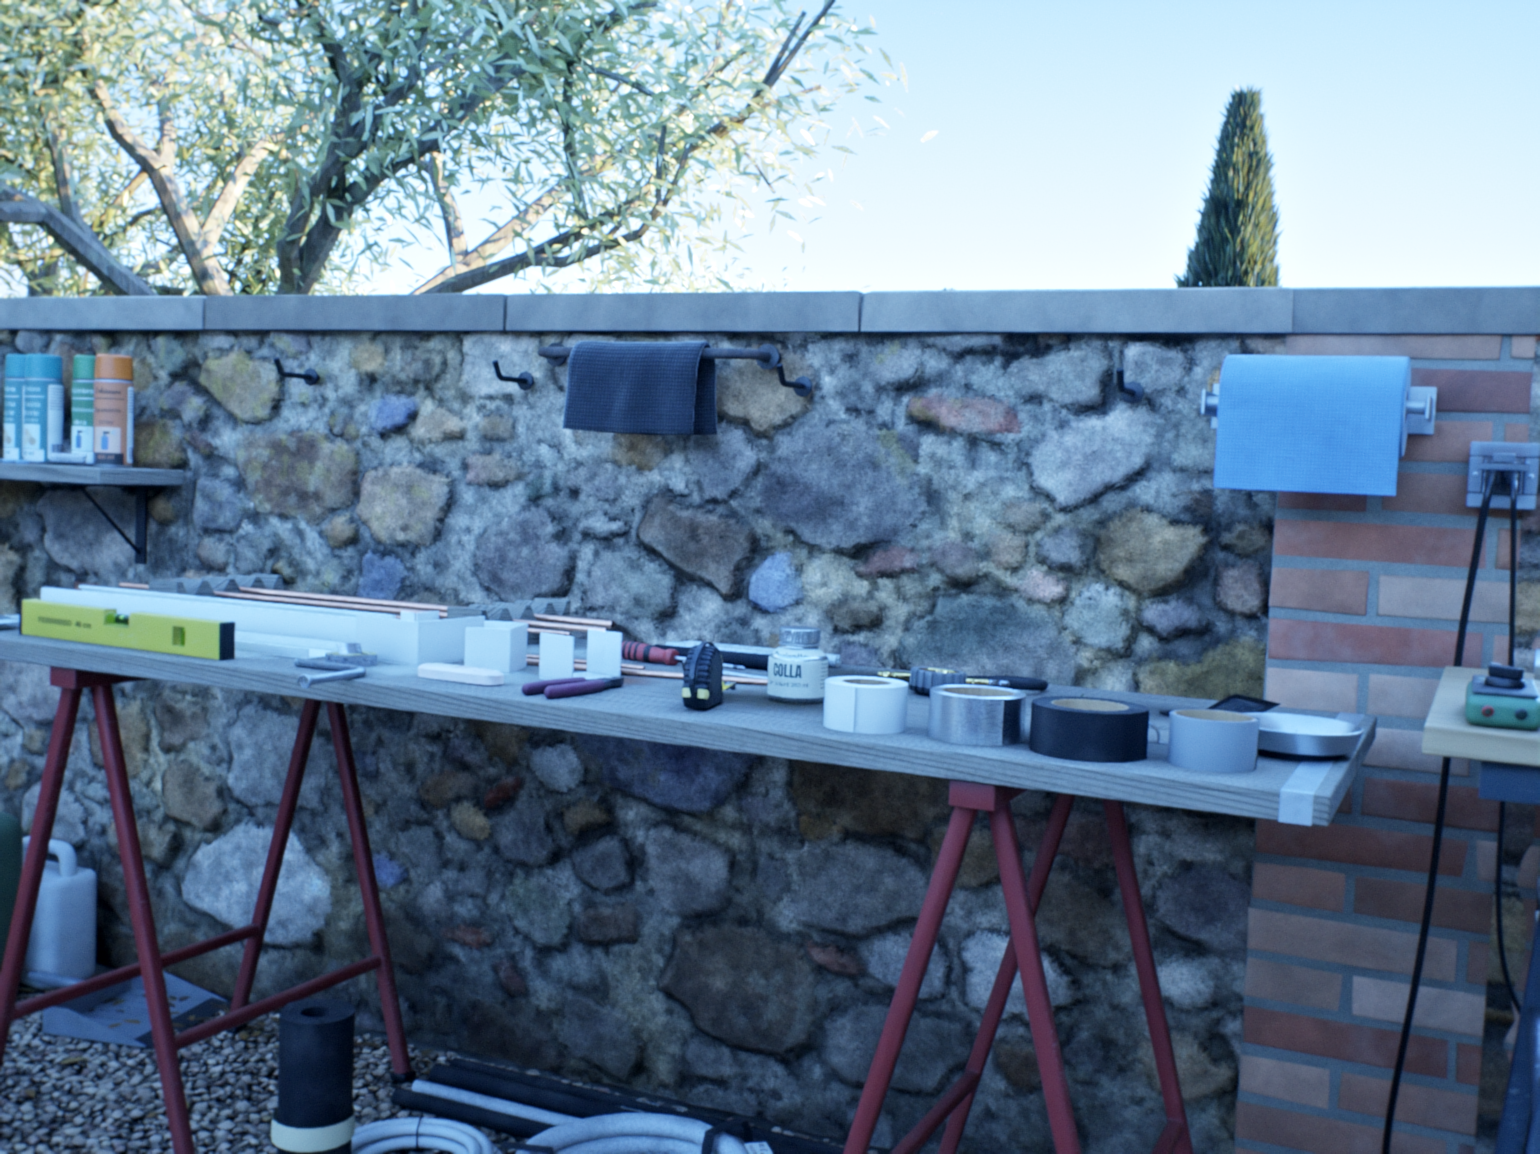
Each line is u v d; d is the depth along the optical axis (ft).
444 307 8.743
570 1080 9.589
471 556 8.843
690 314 8.113
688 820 8.423
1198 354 7.168
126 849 7.215
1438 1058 6.818
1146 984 6.838
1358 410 6.367
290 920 9.485
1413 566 6.780
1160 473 7.270
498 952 8.917
